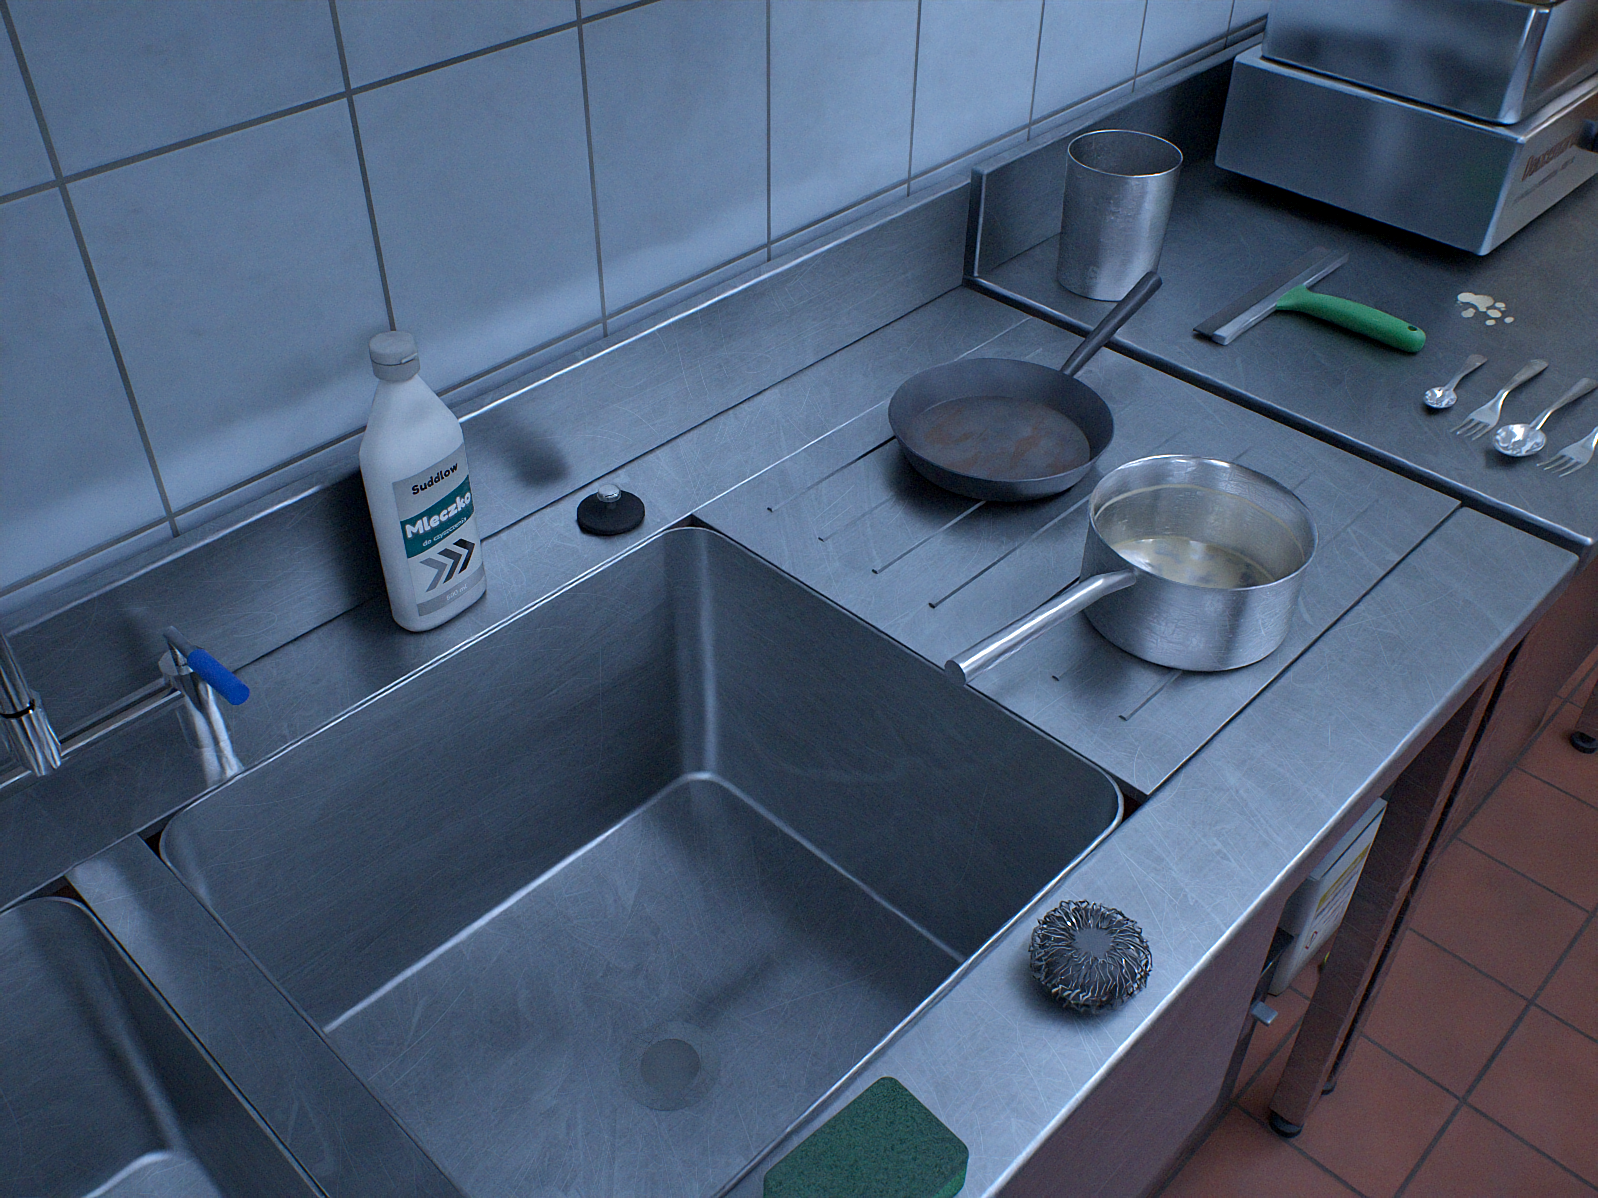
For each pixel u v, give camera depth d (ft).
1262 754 3.407
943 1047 2.806
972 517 4.103
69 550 3.277
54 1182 3.493
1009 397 4.553
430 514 3.525
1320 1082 5.559
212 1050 2.791
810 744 4.203
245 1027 2.830
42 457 3.132
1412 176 5.257
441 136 3.486
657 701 4.390
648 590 4.112
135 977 2.946
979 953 2.980
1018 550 3.990
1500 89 4.944
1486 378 4.689
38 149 2.841
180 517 3.445
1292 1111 5.691
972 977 2.929
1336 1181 5.672
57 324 3.024
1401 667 3.639
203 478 3.442
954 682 3.216
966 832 3.856
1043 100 5.227
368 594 3.793
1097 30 5.272
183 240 3.139
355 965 3.933
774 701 4.234
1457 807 4.886
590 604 3.956
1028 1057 2.791
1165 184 4.809
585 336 4.127
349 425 3.677
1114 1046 2.810
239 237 3.229
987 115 5.026
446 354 3.797
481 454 3.856
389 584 3.633
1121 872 3.136
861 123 4.568
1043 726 3.472
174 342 3.231
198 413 3.354
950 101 4.842
